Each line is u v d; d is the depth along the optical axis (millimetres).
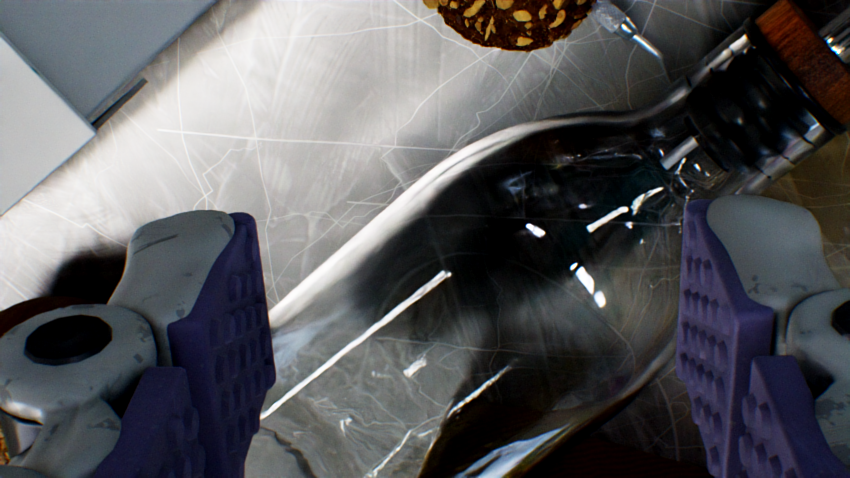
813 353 100
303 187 385
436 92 349
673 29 316
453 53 340
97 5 282
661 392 386
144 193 408
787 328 106
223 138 384
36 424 103
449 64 343
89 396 102
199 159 392
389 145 365
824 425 92
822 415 93
